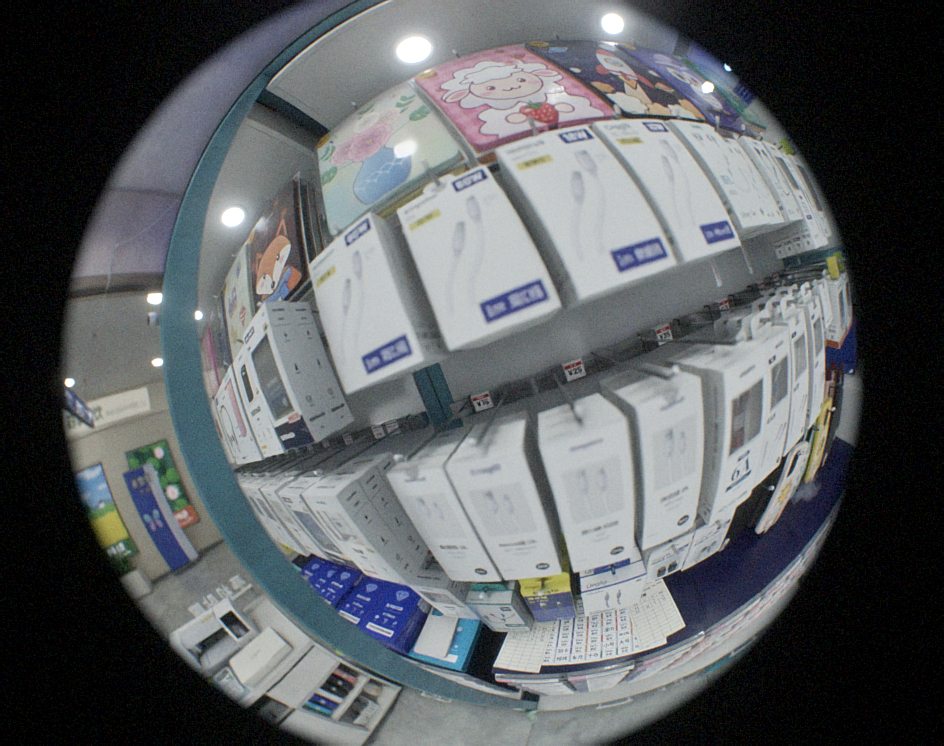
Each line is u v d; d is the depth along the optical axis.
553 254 0.158
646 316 0.298
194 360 0.074
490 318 0.170
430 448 0.257
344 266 0.182
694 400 0.123
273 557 0.076
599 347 0.332
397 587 0.387
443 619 0.303
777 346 0.071
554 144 0.118
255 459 0.304
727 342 0.110
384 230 0.181
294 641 0.261
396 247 0.194
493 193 0.153
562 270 0.154
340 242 0.180
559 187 0.127
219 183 0.187
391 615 0.294
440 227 0.171
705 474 0.131
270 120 0.154
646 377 0.184
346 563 0.265
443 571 0.289
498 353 0.384
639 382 0.182
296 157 0.276
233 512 0.069
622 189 0.112
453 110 0.153
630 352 0.298
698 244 0.096
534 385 0.351
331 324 0.196
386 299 0.174
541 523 0.173
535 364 0.368
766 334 0.086
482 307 0.171
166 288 0.053
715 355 0.129
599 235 0.127
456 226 0.167
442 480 0.196
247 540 0.068
